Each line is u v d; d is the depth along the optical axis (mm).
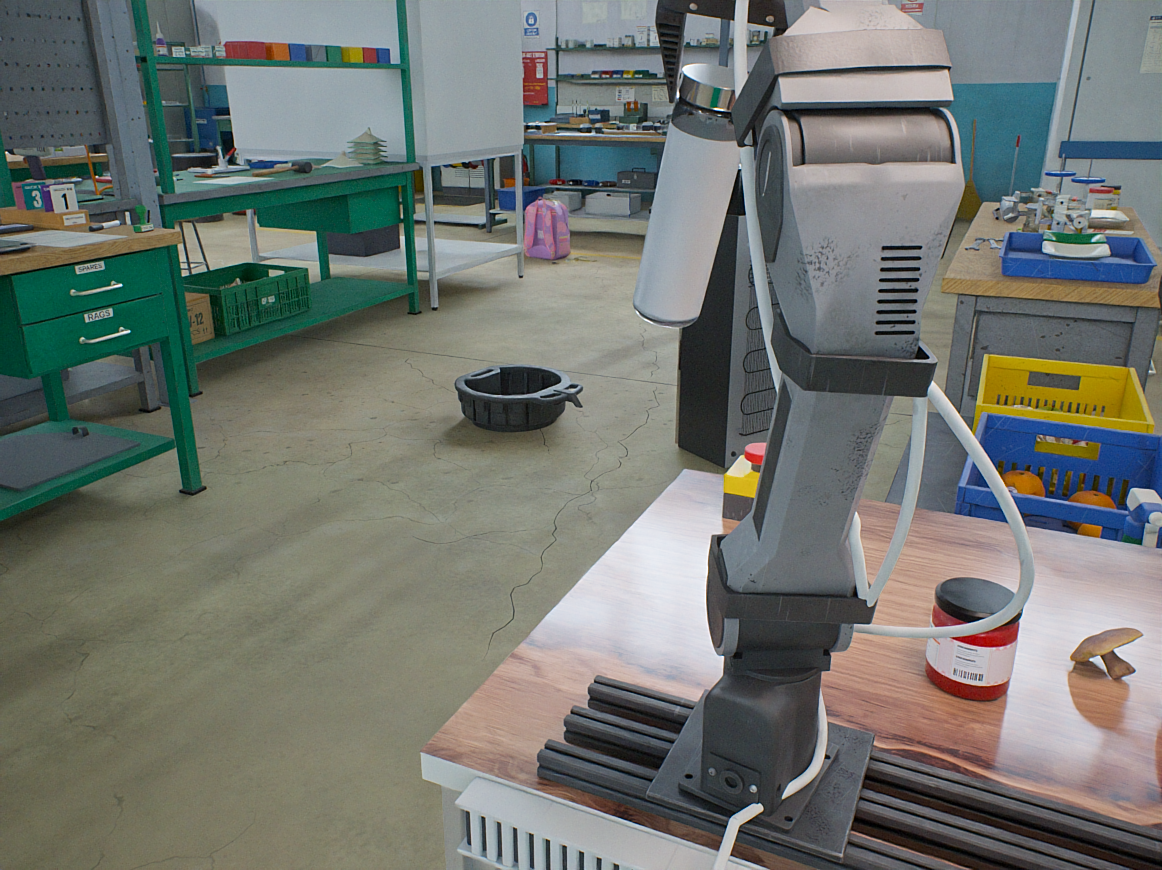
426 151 5324
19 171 5363
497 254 6224
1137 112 5651
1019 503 1475
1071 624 879
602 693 749
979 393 1948
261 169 4873
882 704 766
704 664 818
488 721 746
